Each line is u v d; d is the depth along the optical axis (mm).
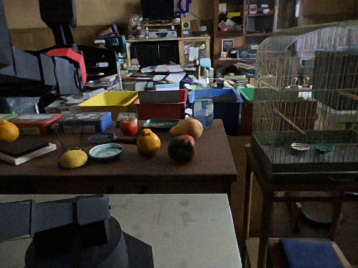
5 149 757
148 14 4116
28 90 252
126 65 4081
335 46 4339
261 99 1379
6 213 144
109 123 1001
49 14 377
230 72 4189
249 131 1255
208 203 549
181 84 3774
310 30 638
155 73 3999
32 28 4557
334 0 4116
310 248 1027
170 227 484
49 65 242
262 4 4059
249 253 1096
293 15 4162
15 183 683
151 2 4053
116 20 4437
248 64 3823
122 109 1446
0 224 137
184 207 539
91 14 4431
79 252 302
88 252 328
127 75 3948
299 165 735
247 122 1239
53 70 253
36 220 182
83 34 4543
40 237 319
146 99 1418
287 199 769
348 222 1548
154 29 4357
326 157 877
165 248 435
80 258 300
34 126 923
